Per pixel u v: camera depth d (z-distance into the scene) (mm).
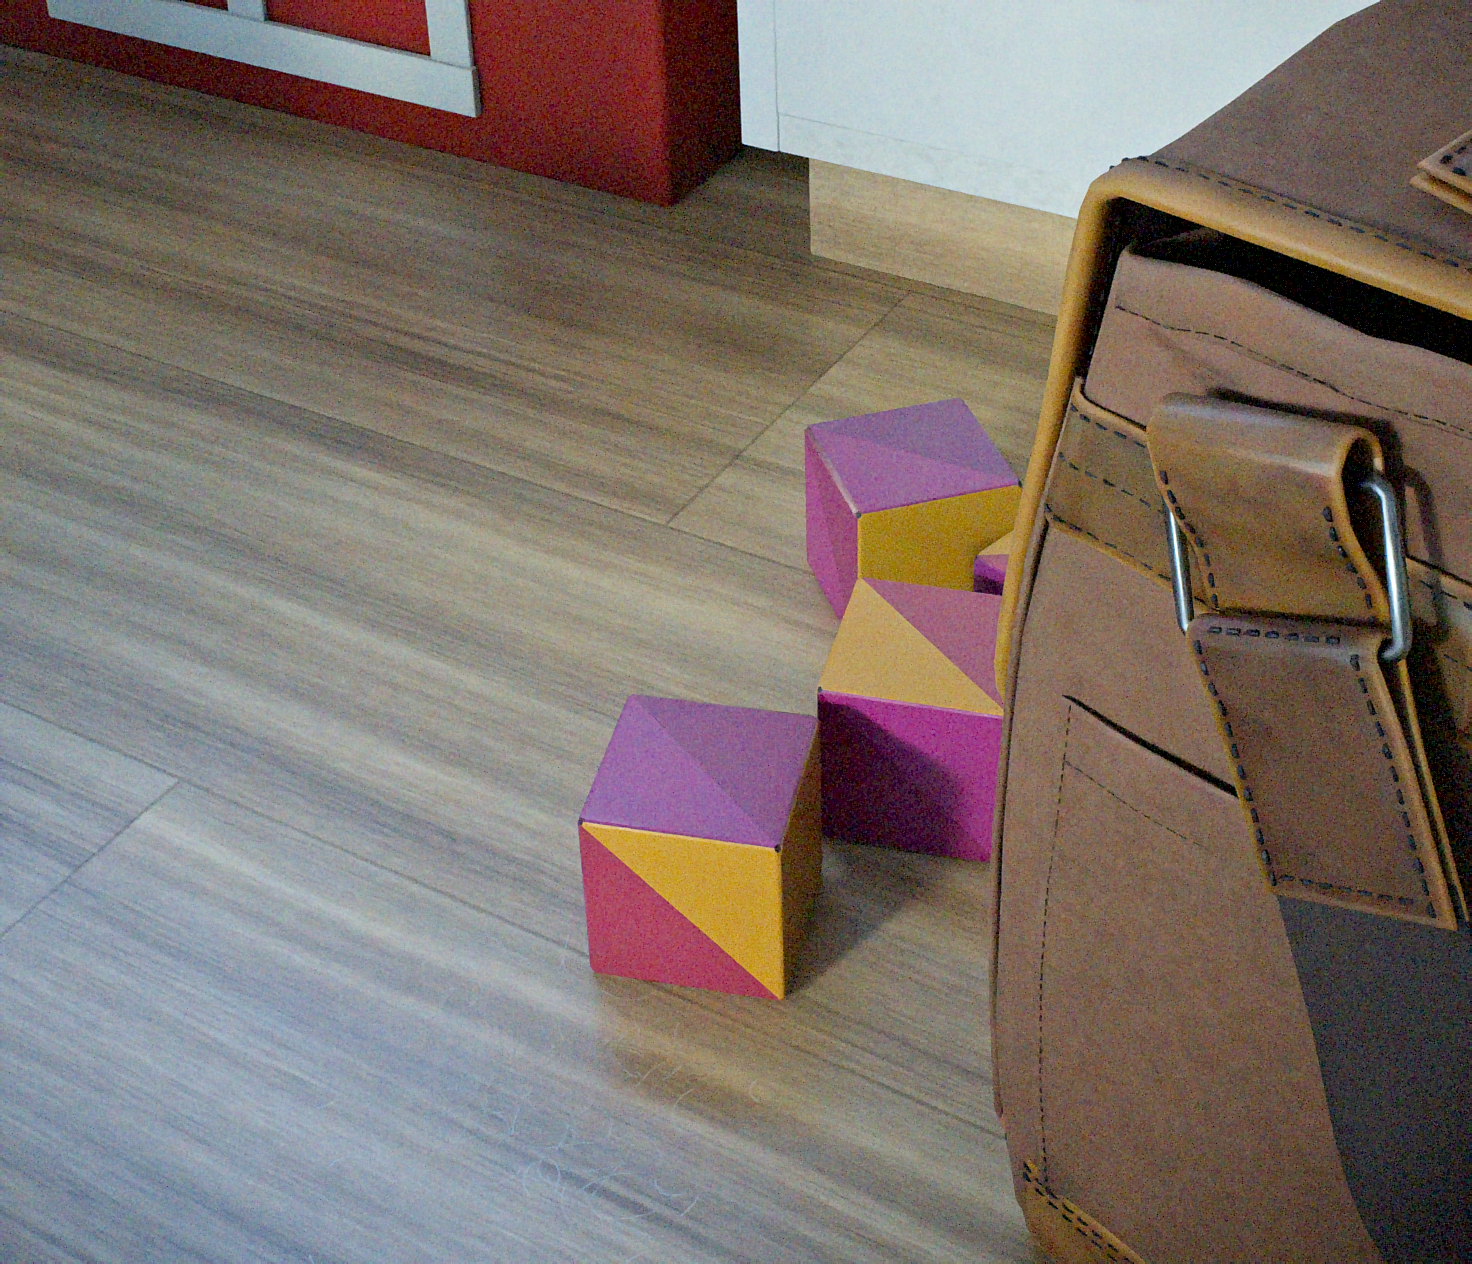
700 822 691
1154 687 509
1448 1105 460
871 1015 707
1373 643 430
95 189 1199
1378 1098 471
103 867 781
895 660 749
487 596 893
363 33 1201
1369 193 459
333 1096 694
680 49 1114
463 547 920
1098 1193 593
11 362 1060
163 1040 716
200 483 969
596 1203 656
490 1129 680
